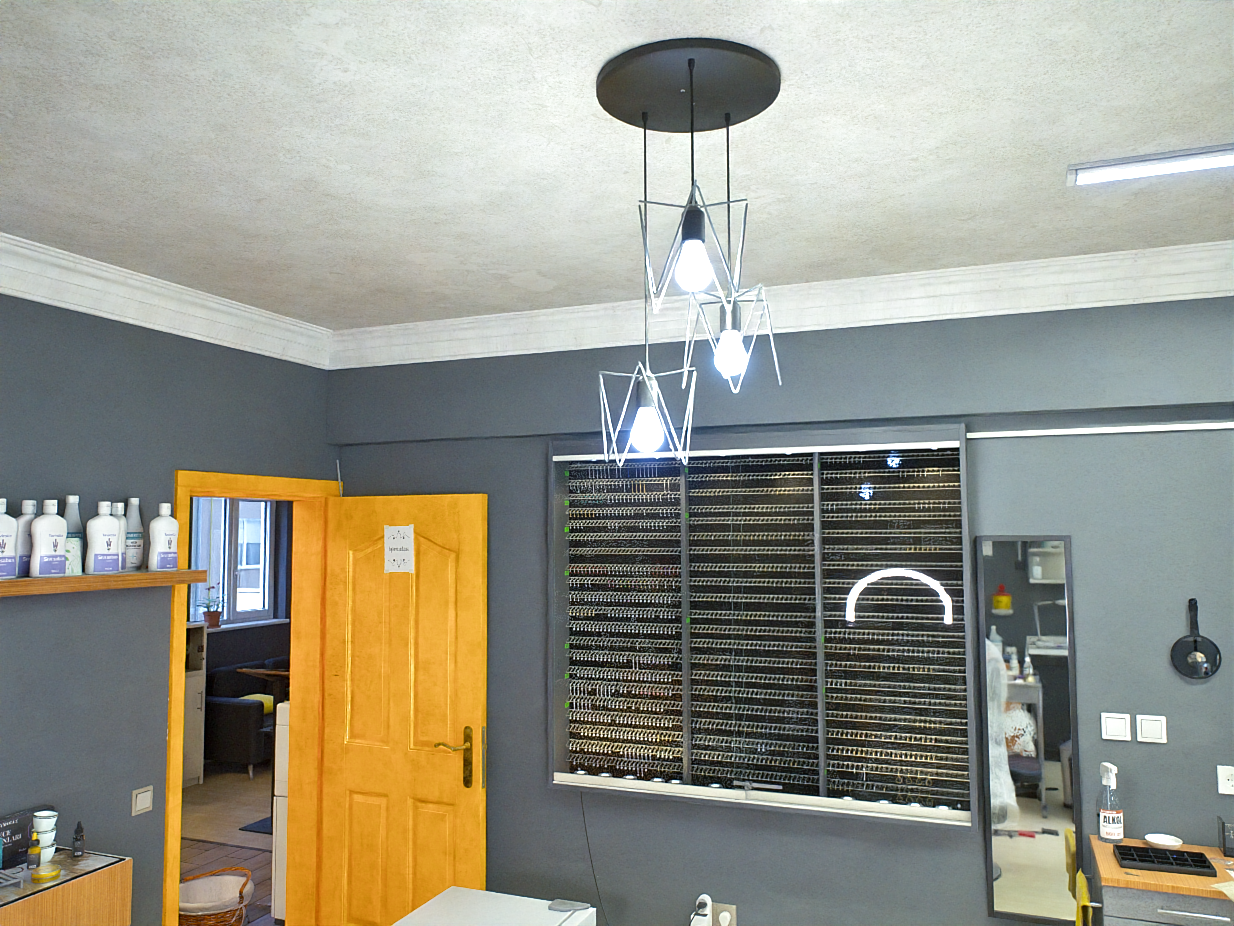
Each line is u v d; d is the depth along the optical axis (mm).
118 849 3116
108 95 1845
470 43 1655
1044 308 3096
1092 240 2810
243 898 4485
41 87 1811
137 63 1720
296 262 2996
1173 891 2593
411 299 3482
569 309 3619
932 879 3211
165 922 3263
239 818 6237
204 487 3486
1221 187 2377
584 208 2507
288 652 8688
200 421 3494
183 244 2802
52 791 2908
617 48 1675
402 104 1891
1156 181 2333
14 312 2843
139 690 3211
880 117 1962
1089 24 1604
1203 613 2970
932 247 2871
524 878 3768
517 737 3819
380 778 3920
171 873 3290
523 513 3874
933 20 1588
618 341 3649
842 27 1609
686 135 2046
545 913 2535
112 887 2642
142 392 3260
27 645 2848
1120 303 3015
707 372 3522
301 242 2789
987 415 3225
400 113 1931
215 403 3564
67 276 2955
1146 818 2991
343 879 3970
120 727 3138
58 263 2882
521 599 3852
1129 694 3031
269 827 6005
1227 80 1807
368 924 3912
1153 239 2803
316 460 4081
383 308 3620
